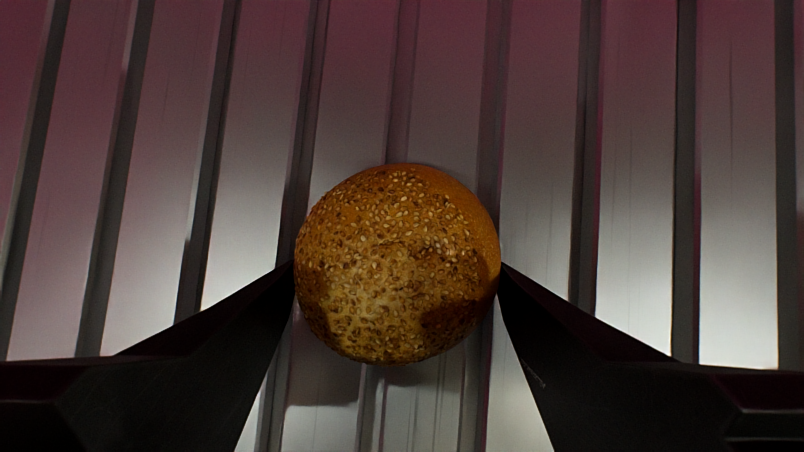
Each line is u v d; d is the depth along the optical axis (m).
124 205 0.140
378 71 0.141
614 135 0.135
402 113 0.152
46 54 0.150
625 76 0.137
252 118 0.141
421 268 0.097
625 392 0.065
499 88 0.146
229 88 0.144
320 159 0.139
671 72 0.137
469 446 0.138
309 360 0.132
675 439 0.055
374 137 0.139
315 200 0.137
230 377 0.086
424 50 0.141
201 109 0.143
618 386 0.066
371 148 0.138
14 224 0.143
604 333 0.079
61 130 0.144
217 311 0.088
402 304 0.097
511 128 0.137
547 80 0.138
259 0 0.146
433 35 0.142
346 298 0.099
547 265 0.132
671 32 0.138
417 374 0.130
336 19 0.144
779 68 0.142
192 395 0.073
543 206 0.134
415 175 0.110
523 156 0.136
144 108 0.144
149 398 0.061
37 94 0.148
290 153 0.140
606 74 0.137
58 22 0.154
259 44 0.144
